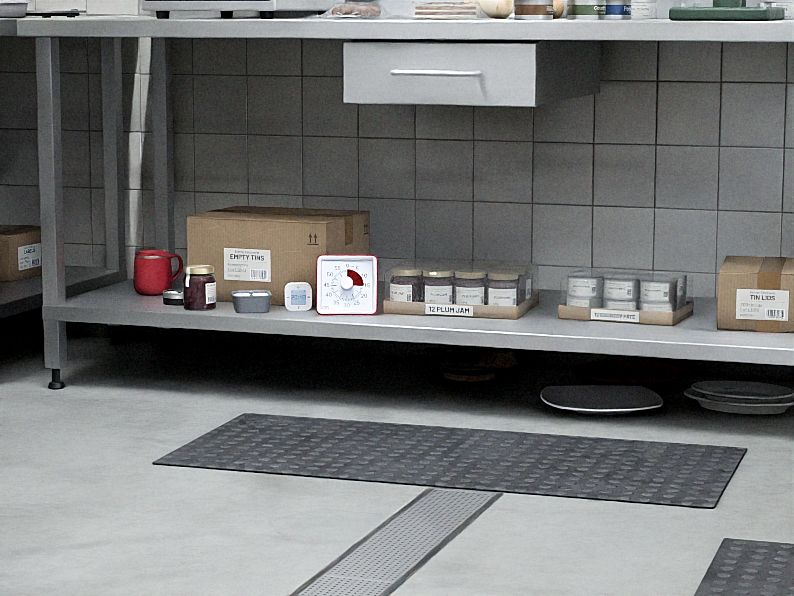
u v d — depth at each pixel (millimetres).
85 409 4209
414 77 4006
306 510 3369
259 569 3016
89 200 5075
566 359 4702
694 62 4495
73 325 5143
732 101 4480
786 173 4463
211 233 4431
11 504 3407
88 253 5099
